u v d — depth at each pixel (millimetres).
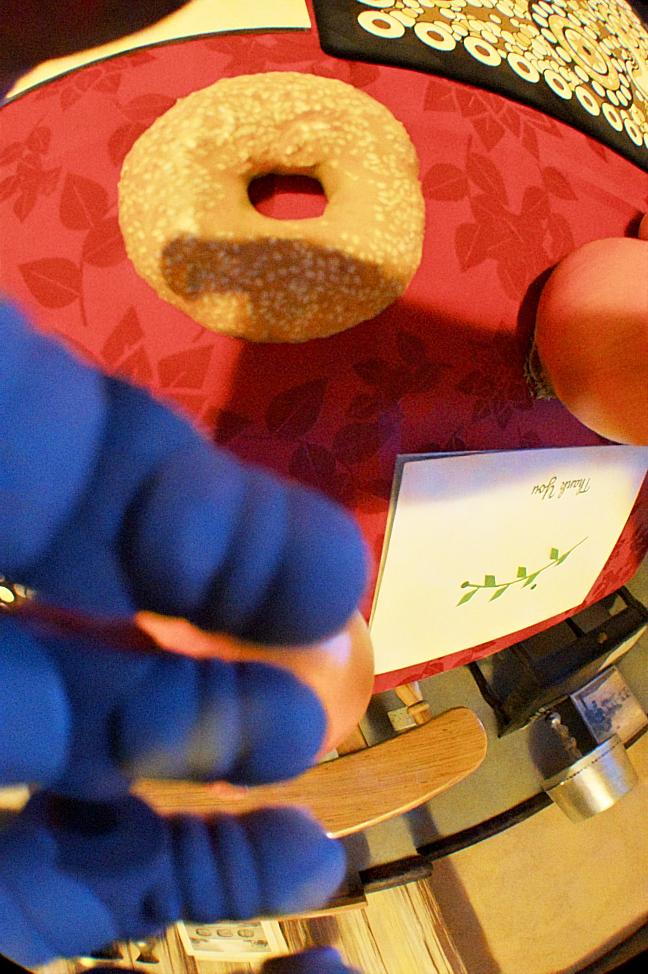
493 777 758
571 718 866
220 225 64
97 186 66
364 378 115
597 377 78
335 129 56
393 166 65
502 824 582
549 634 1248
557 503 167
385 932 225
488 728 936
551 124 71
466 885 422
